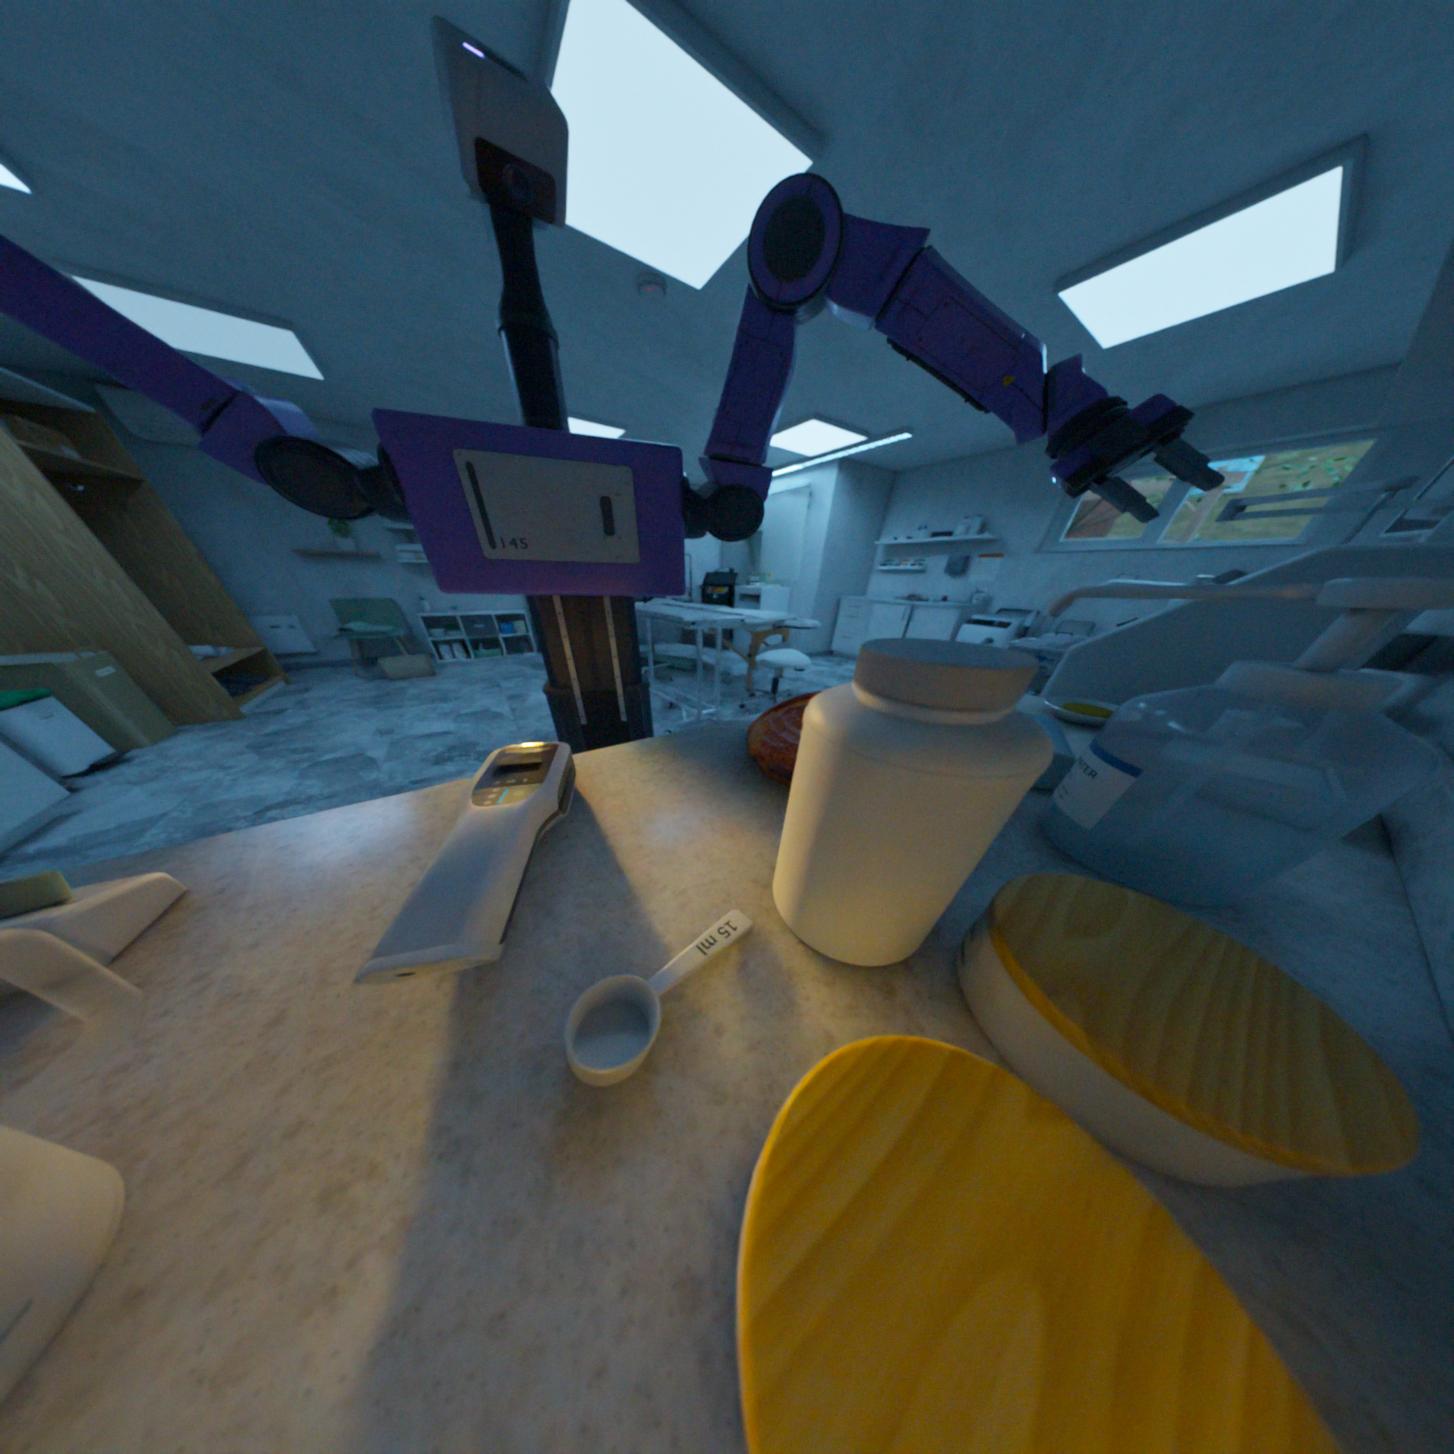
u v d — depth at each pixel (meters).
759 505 0.538
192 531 2.645
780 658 2.339
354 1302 0.100
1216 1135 0.104
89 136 0.933
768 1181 0.090
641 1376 0.091
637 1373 0.092
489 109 0.293
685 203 1.028
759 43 0.739
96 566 1.695
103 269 1.362
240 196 1.076
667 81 0.774
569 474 0.449
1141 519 0.398
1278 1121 0.103
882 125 0.867
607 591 0.536
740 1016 0.167
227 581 2.841
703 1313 0.099
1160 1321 0.074
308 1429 0.085
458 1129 0.131
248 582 2.899
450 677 3.138
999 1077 0.110
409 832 0.276
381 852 0.256
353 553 3.012
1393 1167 0.095
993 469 3.025
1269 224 1.044
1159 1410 0.066
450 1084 0.142
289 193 1.064
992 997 0.157
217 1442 0.083
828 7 0.690
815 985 0.180
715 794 0.334
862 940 0.171
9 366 2.059
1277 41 0.718
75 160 0.991
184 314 1.547
